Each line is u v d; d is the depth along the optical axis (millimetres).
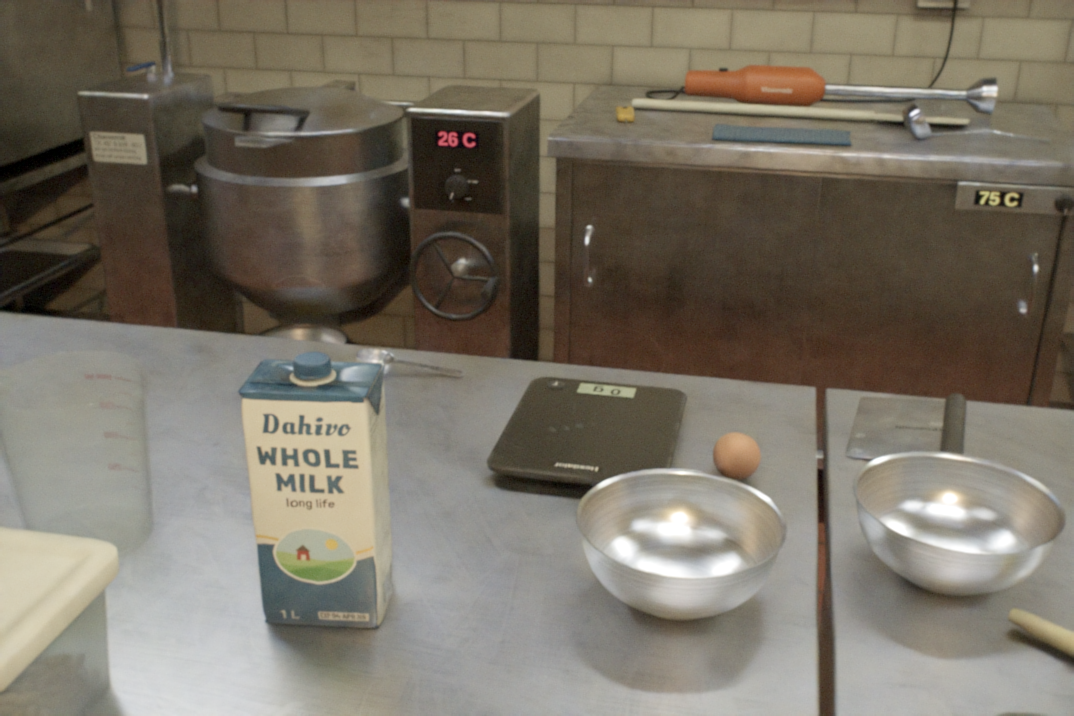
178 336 1399
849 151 2294
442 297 2631
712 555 929
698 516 946
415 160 2573
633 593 828
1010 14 2745
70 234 3529
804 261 2431
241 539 973
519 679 806
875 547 896
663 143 2363
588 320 2587
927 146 2344
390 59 3107
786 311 2481
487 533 985
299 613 857
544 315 3298
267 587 850
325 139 2566
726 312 2511
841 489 1061
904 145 2351
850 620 874
